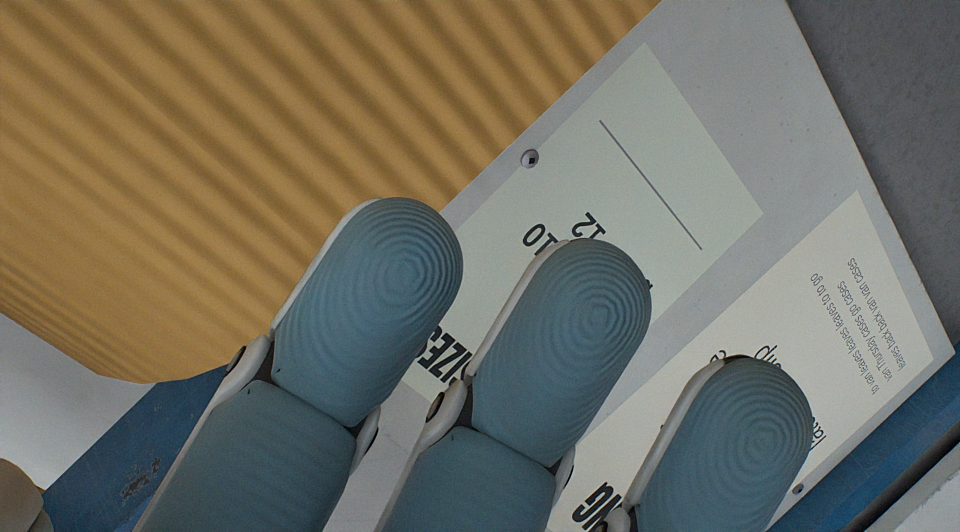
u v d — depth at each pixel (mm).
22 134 209
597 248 115
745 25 556
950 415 799
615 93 541
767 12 559
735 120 587
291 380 107
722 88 571
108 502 342
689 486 109
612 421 666
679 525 110
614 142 556
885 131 683
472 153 252
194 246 236
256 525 102
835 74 638
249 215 236
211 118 219
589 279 112
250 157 227
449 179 253
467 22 234
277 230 241
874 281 714
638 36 530
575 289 112
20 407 509
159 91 212
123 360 267
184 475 104
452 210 533
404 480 118
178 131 219
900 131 689
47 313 253
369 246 106
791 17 568
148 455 344
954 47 672
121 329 253
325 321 107
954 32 665
